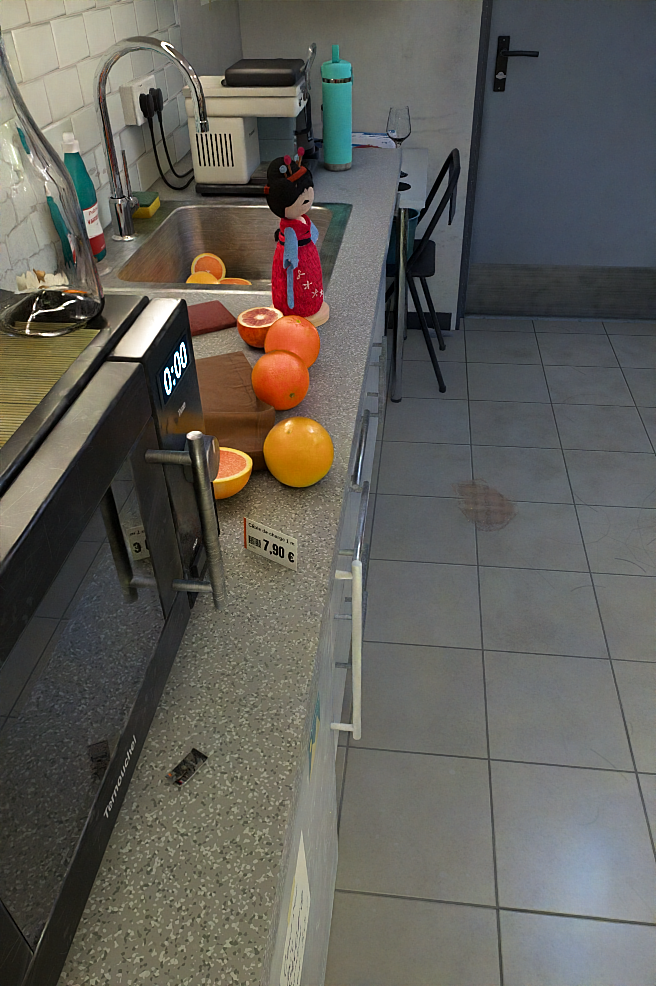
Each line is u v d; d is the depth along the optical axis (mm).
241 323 1102
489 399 2763
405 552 2099
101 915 484
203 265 1745
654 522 2181
